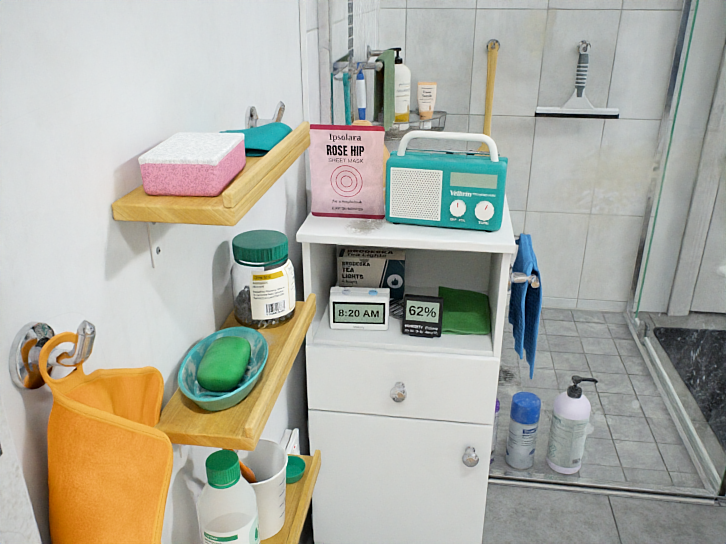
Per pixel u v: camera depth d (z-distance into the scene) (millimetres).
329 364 1046
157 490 441
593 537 1290
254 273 695
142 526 428
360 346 1042
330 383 1061
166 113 565
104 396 431
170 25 563
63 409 394
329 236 951
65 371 435
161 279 574
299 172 1068
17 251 380
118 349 505
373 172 967
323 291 1113
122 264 504
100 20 453
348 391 1062
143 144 526
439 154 972
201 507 632
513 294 1130
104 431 406
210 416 579
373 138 940
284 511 764
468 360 1008
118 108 484
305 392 1218
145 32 519
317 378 1061
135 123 511
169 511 621
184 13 590
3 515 289
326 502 1167
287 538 738
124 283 508
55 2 402
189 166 479
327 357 1041
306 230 966
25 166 383
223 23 688
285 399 1063
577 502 1377
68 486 397
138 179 521
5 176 366
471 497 1117
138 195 496
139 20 508
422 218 969
